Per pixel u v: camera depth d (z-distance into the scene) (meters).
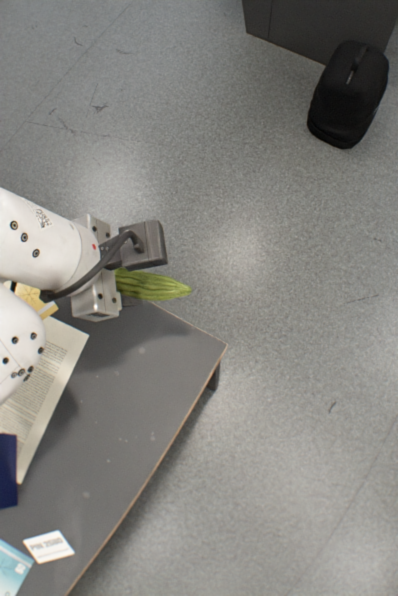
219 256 1.772
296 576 1.178
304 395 1.527
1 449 0.621
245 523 1.299
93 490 0.657
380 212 1.864
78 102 2.102
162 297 0.591
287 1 2.031
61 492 0.650
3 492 0.586
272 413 1.497
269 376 1.560
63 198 1.874
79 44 2.271
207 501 1.341
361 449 1.426
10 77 2.172
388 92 2.156
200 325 1.646
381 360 1.582
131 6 2.400
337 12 1.943
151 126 2.044
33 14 2.379
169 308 1.673
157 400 0.741
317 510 1.319
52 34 2.306
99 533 0.615
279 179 1.930
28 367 0.370
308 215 1.856
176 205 1.869
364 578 1.152
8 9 2.403
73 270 0.459
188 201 1.878
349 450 1.426
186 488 1.363
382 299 1.693
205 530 1.284
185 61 2.221
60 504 0.638
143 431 0.714
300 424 1.477
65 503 0.640
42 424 0.708
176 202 1.875
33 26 2.335
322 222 1.842
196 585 1.161
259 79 2.175
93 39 2.287
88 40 2.284
